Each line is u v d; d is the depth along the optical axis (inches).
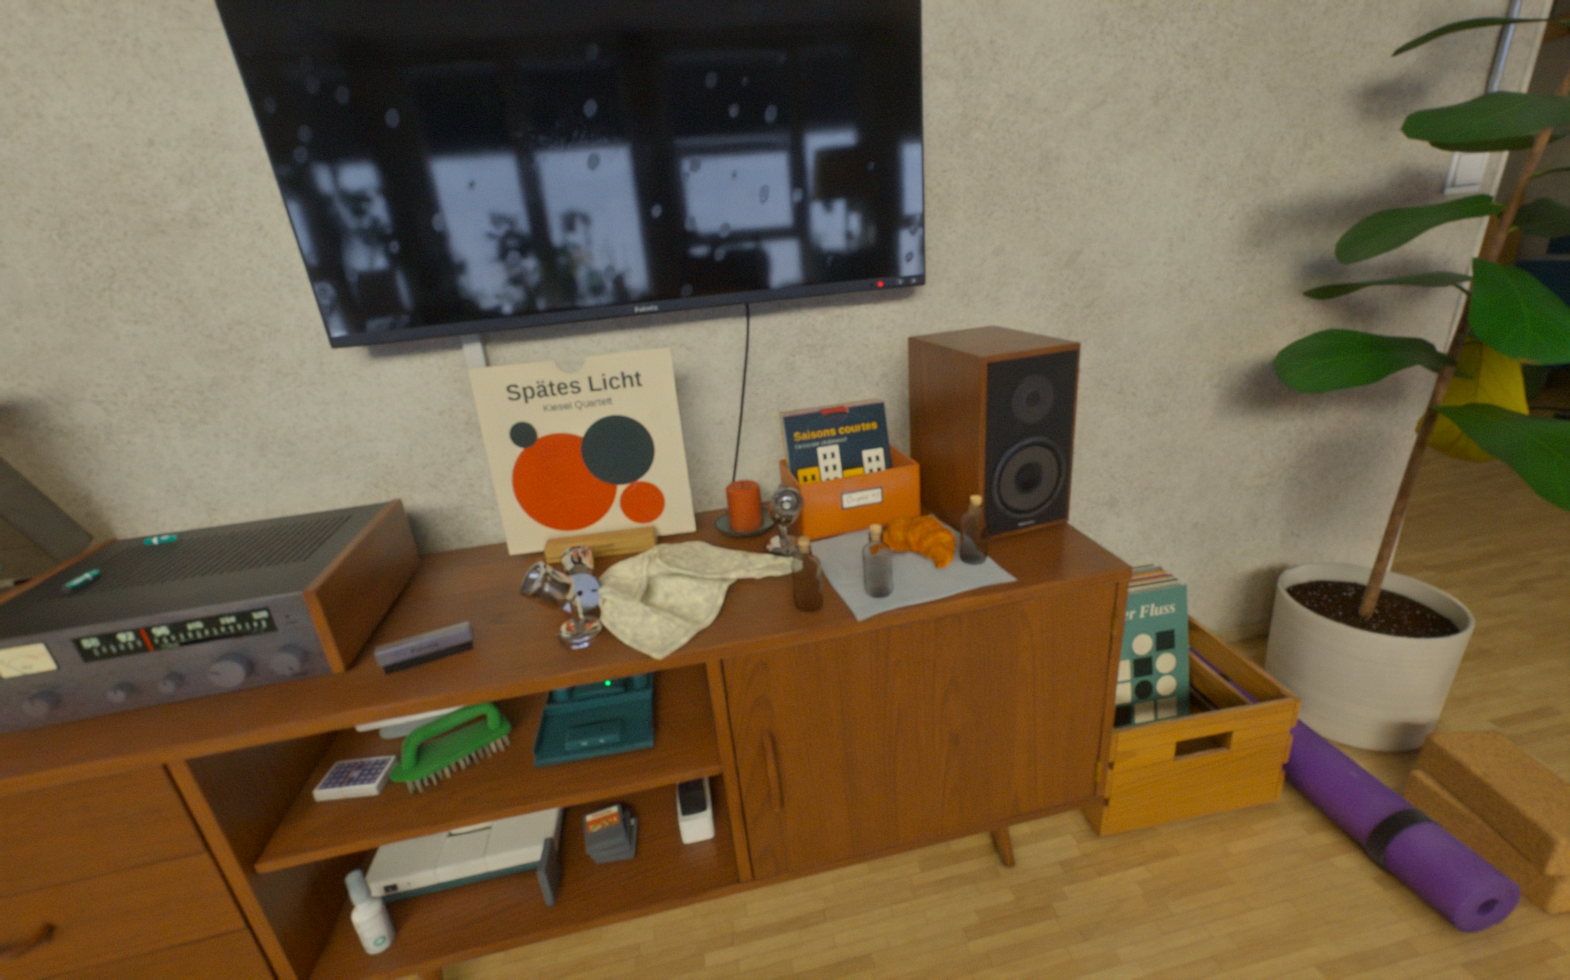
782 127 41.20
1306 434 61.81
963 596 35.76
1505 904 40.33
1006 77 46.05
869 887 46.57
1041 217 49.86
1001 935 42.73
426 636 33.61
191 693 31.84
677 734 39.76
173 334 41.19
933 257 49.23
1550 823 40.91
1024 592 36.15
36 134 36.91
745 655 34.16
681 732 39.89
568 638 34.04
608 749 38.28
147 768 29.80
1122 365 55.44
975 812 41.43
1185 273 53.80
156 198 38.82
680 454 44.05
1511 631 66.72
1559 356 38.75
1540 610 69.50
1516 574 75.84
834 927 44.10
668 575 37.25
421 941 37.76
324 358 43.30
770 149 41.48
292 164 36.80
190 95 37.60
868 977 41.01
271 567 34.44
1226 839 47.77
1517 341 39.57
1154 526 61.76
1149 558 62.92
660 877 40.33
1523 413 45.80
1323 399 60.85
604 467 43.64
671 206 41.43
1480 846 44.75
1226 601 66.82
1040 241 50.46
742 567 39.09
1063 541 40.58
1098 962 40.77
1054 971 40.48
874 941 43.03
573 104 38.55
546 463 43.08
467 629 34.17
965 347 39.73
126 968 32.94
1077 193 49.80
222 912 33.00
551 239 40.67
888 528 40.83
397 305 40.15
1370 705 52.74
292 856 33.68
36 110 36.58
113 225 38.85
